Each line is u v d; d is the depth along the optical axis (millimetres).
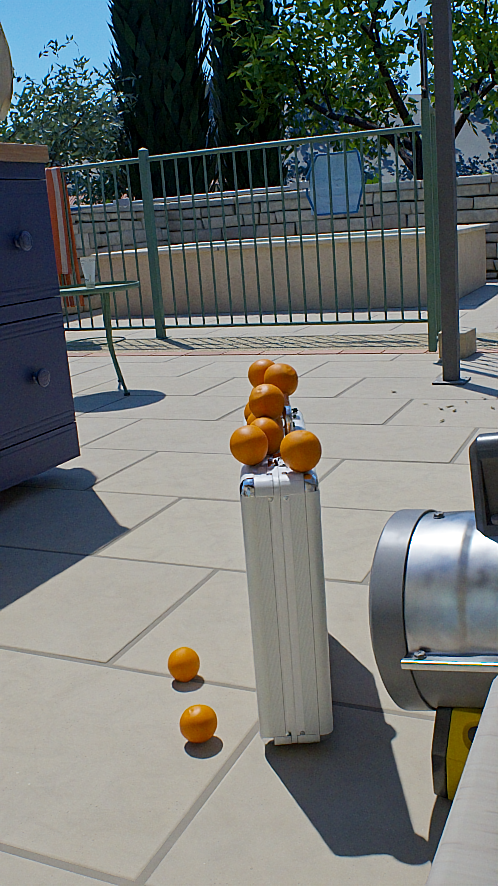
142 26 11209
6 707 1284
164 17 11306
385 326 5260
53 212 5603
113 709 1258
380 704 1219
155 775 1097
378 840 949
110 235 8238
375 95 13656
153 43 11266
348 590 1600
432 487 2154
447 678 921
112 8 11388
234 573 1721
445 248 3284
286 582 1056
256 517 1036
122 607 1601
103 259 7130
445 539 947
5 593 1707
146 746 1161
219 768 1102
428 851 925
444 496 2079
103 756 1145
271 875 909
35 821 1025
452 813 158
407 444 2564
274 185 13127
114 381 4053
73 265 5666
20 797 1071
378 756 1100
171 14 11386
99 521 2091
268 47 12145
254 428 1078
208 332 5644
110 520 2092
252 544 1044
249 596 1068
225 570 1742
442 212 3254
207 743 1158
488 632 887
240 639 1443
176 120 11547
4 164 2154
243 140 12847
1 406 2185
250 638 1444
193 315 6808
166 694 1289
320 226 8575
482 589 896
